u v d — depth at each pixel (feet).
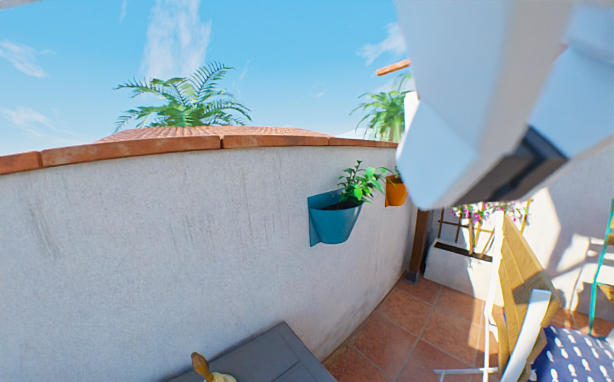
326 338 2.146
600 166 1.161
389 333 2.511
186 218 0.973
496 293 2.377
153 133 11.413
